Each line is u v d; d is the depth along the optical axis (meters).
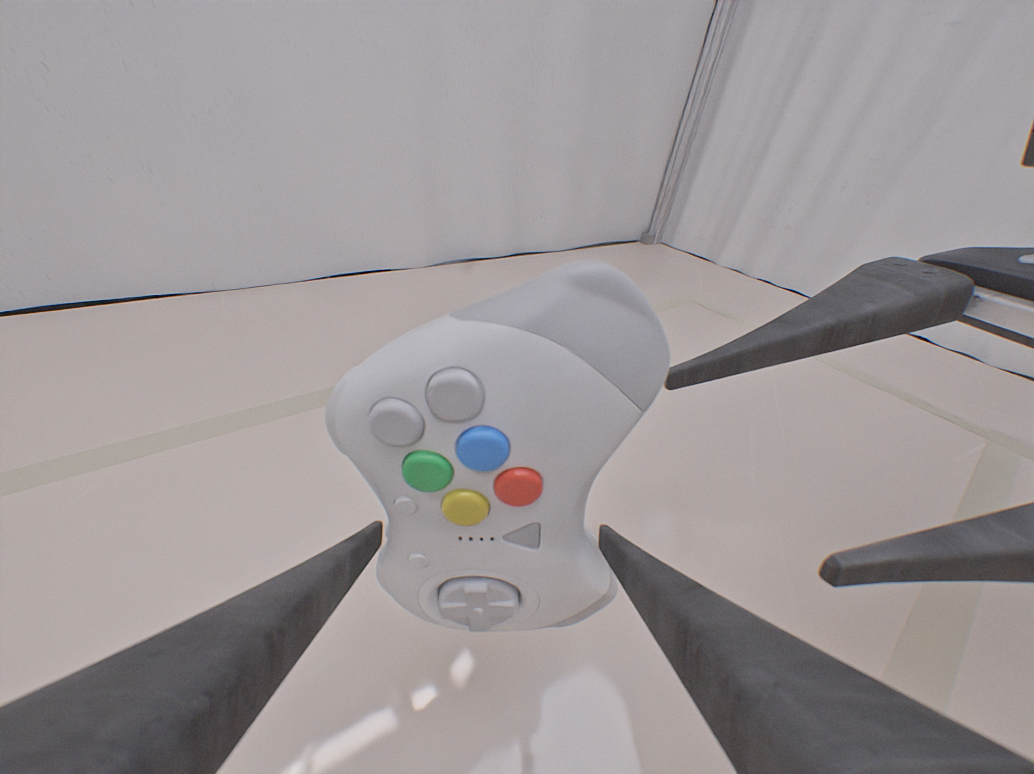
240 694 0.062
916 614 0.265
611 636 0.234
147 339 0.436
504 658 0.219
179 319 0.478
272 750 0.179
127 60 0.396
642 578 0.102
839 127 0.694
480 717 0.197
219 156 0.476
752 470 0.364
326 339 0.475
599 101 0.748
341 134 0.542
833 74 0.681
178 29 0.406
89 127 0.410
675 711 0.207
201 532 0.260
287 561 0.250
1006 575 0.078
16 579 0.226
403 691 0.202
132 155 0.436
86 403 0.346
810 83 0.706
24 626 0.208
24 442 0.305
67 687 0.054
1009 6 0.517
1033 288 0.133
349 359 0.445
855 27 0.644
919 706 0.056
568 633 0.233
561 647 0.226
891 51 0.619
